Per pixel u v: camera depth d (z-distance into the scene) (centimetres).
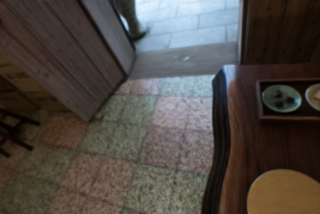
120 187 126.5
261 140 43.6
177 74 170.6
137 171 129.5
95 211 122.1
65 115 186.6
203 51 176.9
